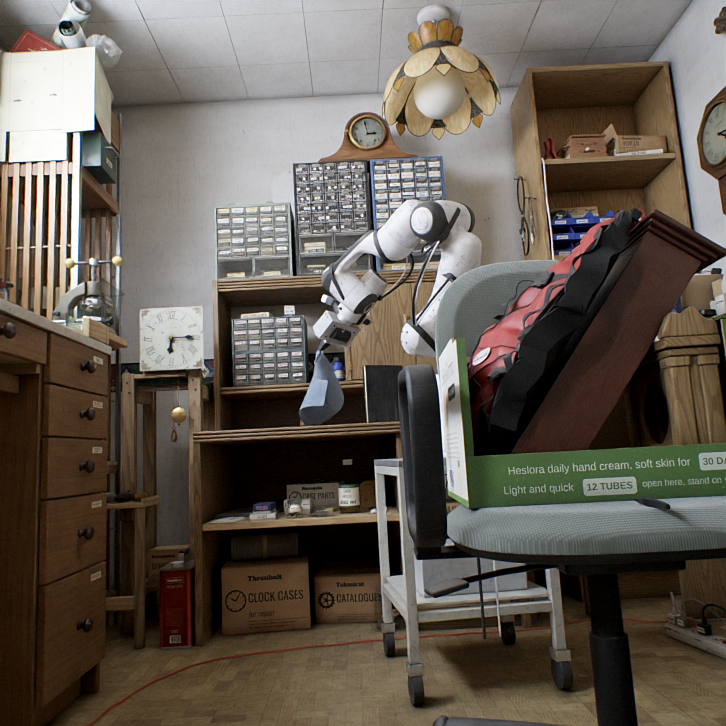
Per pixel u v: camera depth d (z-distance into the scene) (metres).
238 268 2.665
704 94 2.377
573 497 0.909
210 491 2.171
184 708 1.474
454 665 1.670
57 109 2.163
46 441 1.382
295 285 2.487
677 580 2.292
